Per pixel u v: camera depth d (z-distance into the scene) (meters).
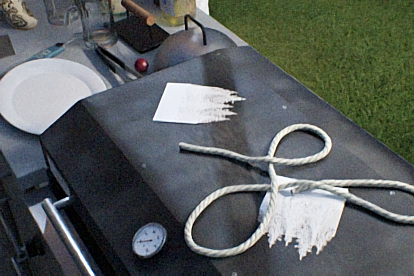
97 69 1.734
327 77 3.253
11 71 1.713
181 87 1.391
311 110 1.319
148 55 1.773
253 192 1.135
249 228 1.070
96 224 1.178
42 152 1.477
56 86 1.672
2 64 1.785
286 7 3.821
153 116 1.326
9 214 2.113
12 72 1.712
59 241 1.324
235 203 1.117
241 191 1.139
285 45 3.491
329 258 1.011
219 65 1.458
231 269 1.007
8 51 1.835
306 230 1.057
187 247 1.056
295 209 1.092
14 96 1.649
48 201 1.254
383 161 1.190
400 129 2.880
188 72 1.444
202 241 1.055
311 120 1.283
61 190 1.472
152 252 1.074
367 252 1.015
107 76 1.705
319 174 1.160
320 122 1.281
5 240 2.162
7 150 1.491
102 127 1.308
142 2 2.017
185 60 1.626
